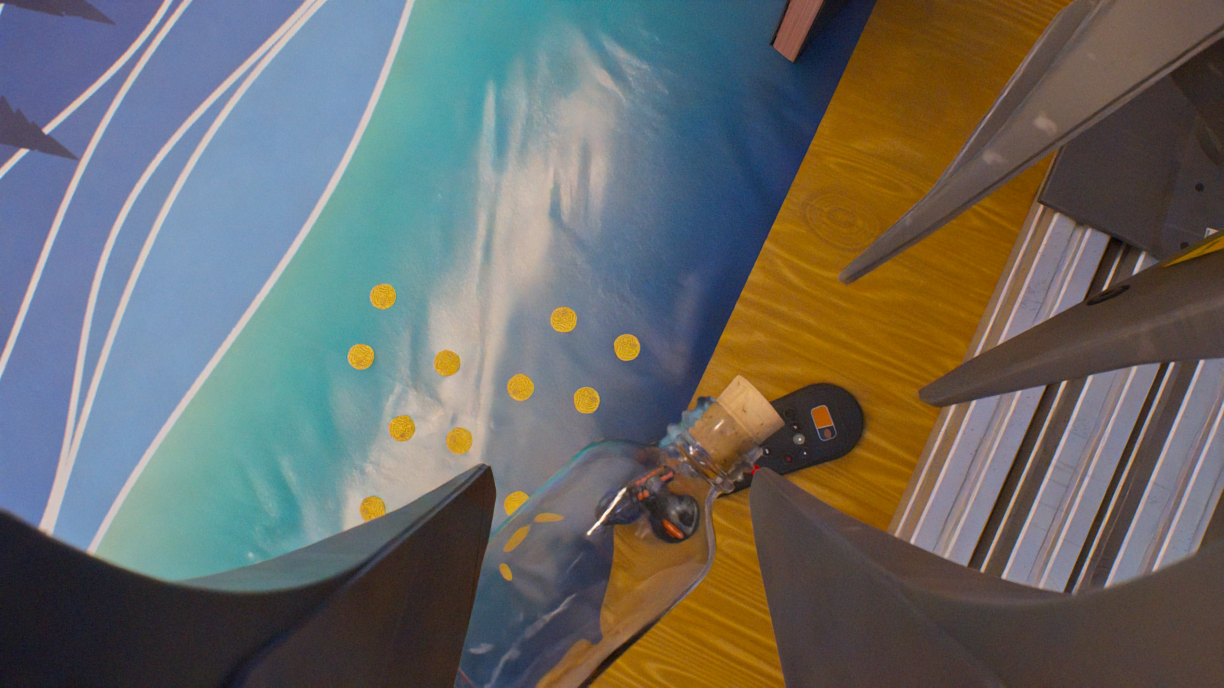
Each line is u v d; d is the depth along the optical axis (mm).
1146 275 131
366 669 81
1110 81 95
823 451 446
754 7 485
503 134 484
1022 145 106
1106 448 420
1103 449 420
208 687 52
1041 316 434
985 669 58
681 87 483
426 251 480
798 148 478
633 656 459
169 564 470
